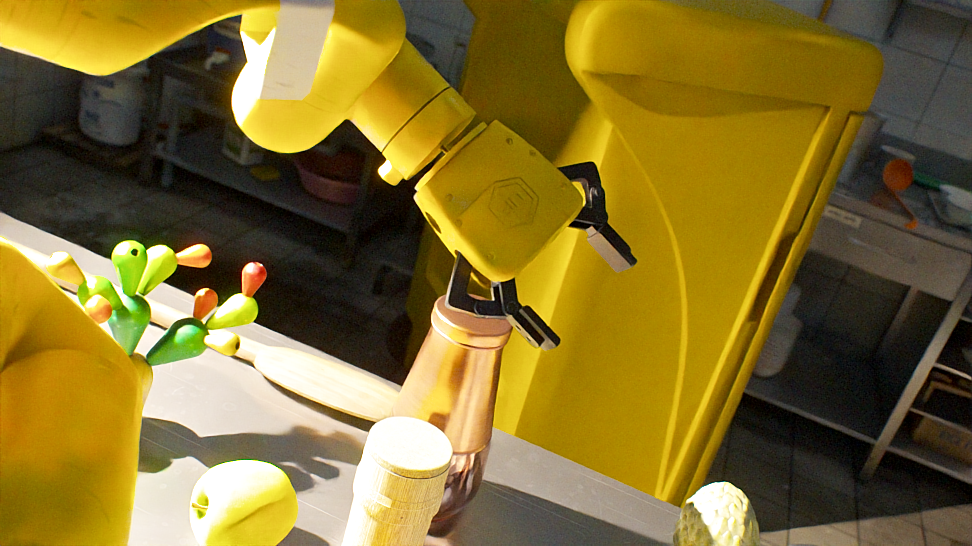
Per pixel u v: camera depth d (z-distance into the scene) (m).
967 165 3.040
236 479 0.869
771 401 2.928
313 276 3.204
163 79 3.324
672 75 1.707
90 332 0.610
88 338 0.607
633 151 1.781
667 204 1.872
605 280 1.940
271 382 1.170
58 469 0.510
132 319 0.955
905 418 3.043
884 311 3.308
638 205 1.872
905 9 2.840
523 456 1.169
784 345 2.952
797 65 1.792
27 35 0.519
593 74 1.669
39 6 0.508
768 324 2.124
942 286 2.627
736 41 1.718
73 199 3.250
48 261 0.886
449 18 3.480
